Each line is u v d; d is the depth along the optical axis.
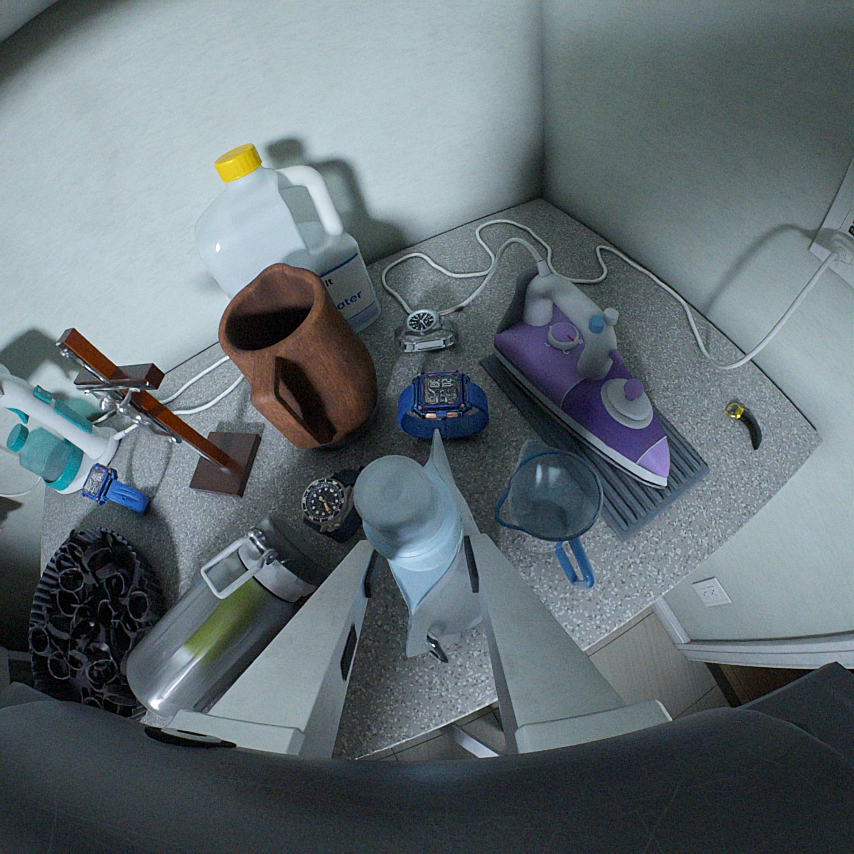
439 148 0.503
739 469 0.330
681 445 0.351
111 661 0.328
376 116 0.429
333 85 0.374
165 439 0.492
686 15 0.214
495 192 0.606
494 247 0.570
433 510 0.114
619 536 0.325
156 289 0.471
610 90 0.374
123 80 0.255
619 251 0.524
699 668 0.869
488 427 0.412
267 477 0.429
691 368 0.401
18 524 0.618
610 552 0.322
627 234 0.512
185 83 0.295
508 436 0.402
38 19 0.143
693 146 0.325
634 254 0.522
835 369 0.286
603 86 0.378
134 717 0.277
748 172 0.281
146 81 0.270
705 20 0.202
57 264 0.362
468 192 0.586
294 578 0.296
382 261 0.599
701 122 0.295
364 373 0.374
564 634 0.074
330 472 0.418
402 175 0.517
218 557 0.280
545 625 0.079
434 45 0.373
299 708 0.057
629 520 0.329
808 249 0.262
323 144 0.432
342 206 0.517
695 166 0.339
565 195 0.591
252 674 0.065
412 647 0.125
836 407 0.300
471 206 0.611
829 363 0.292
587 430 0.356
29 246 0.321
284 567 0.293
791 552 0.431
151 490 0.451
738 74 0.218
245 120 0.364
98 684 0.317
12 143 0.224
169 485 0.449
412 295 0.542
